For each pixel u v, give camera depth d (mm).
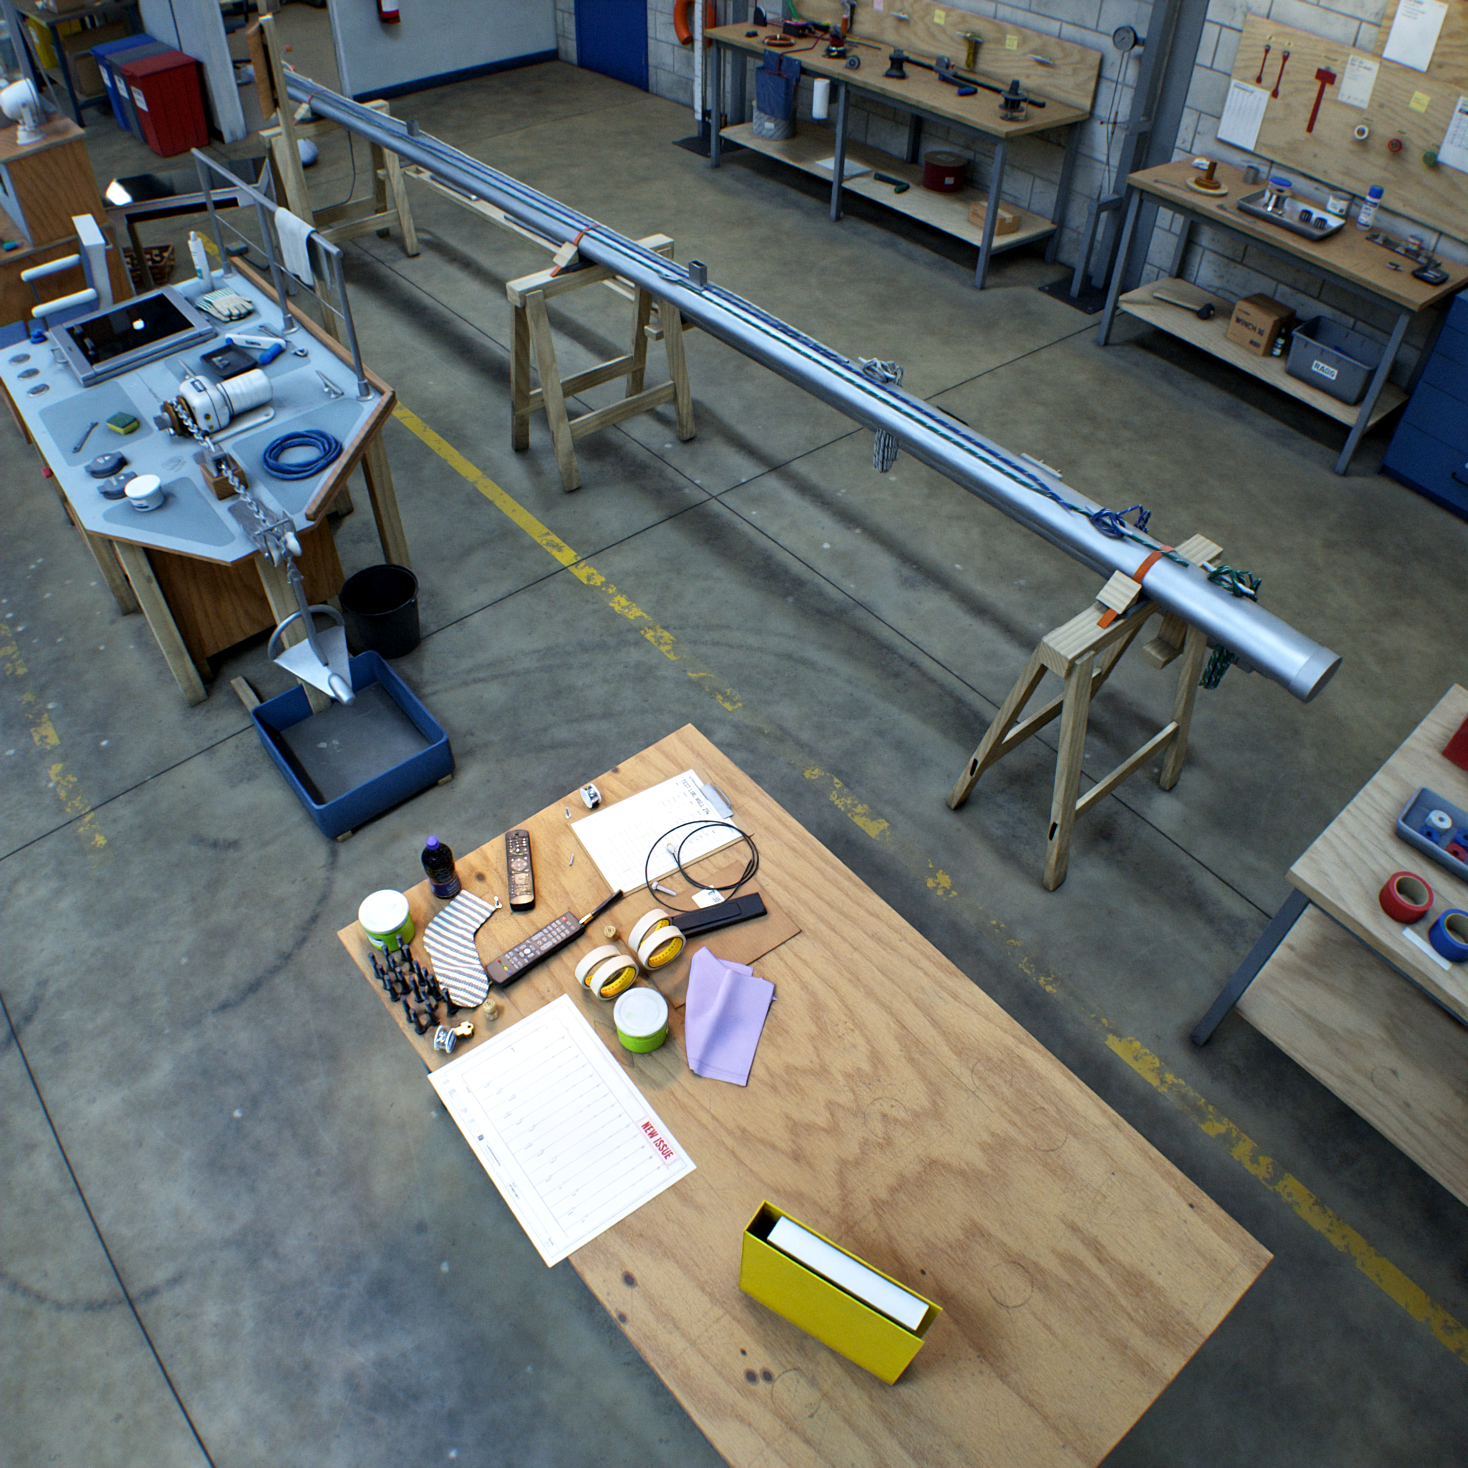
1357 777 3523
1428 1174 2601
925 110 5488
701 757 2464
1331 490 4666
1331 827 2364
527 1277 2437
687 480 4532
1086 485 4596
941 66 5766
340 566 3801
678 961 2111
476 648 3835
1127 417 4989
